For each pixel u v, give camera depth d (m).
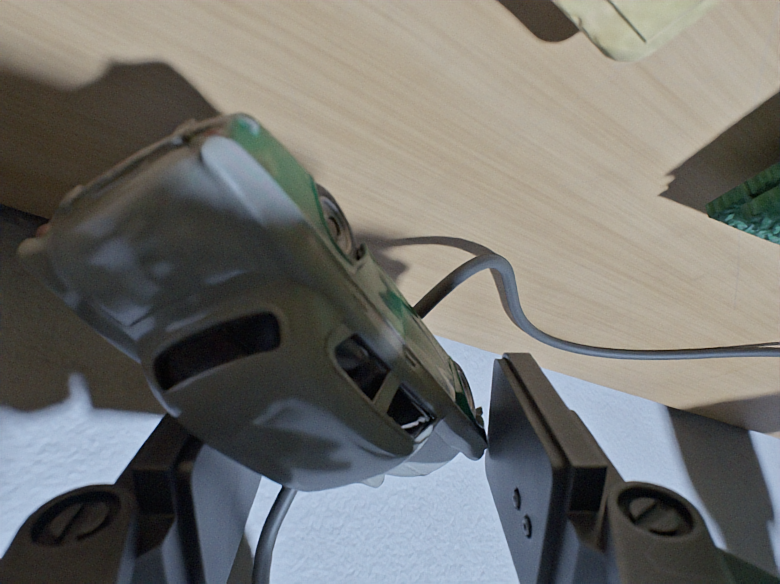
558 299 0.149
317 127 0.092
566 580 0.069
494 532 0.162
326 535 0.130
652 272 0.135
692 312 0.156
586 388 0.223
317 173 0.102
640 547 0.057
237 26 0.075
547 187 0.105
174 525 0.067
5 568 0.053
